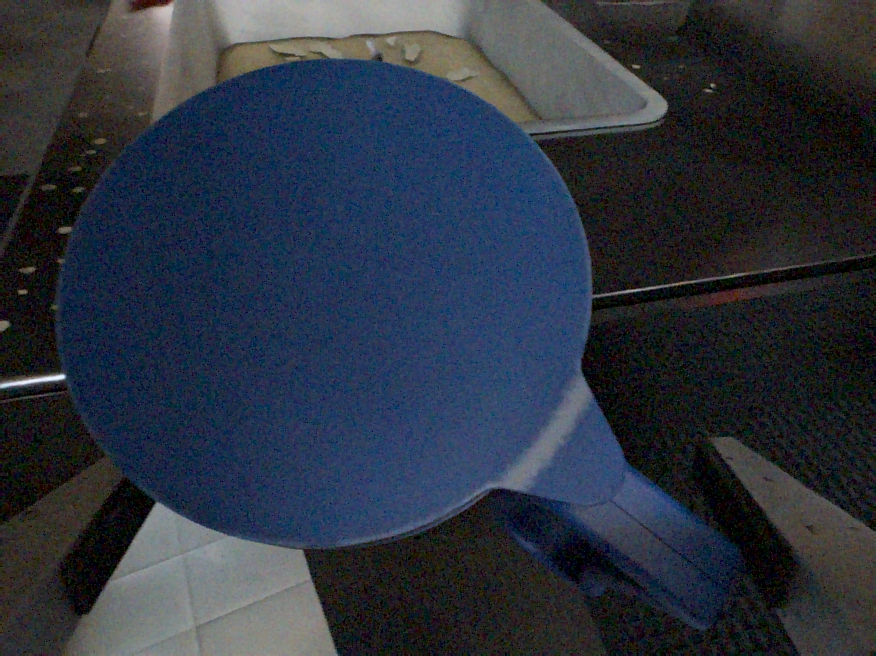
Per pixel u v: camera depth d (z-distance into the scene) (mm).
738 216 456
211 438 92
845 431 307
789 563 91
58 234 419
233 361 95
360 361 96
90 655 225
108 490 104
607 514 100
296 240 102
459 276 101
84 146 511
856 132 543
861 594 83
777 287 395
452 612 240
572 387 96
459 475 91
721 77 659
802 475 287
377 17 1036
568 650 231
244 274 100
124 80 614
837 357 345
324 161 107
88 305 99
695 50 720
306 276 100
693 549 99
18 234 417
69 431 299
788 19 595
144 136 110
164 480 90
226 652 227
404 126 110
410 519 89
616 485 92
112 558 100
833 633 82
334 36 1037
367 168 107
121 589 243
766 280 414
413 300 99
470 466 91
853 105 542
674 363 339
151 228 103
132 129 536
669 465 289
